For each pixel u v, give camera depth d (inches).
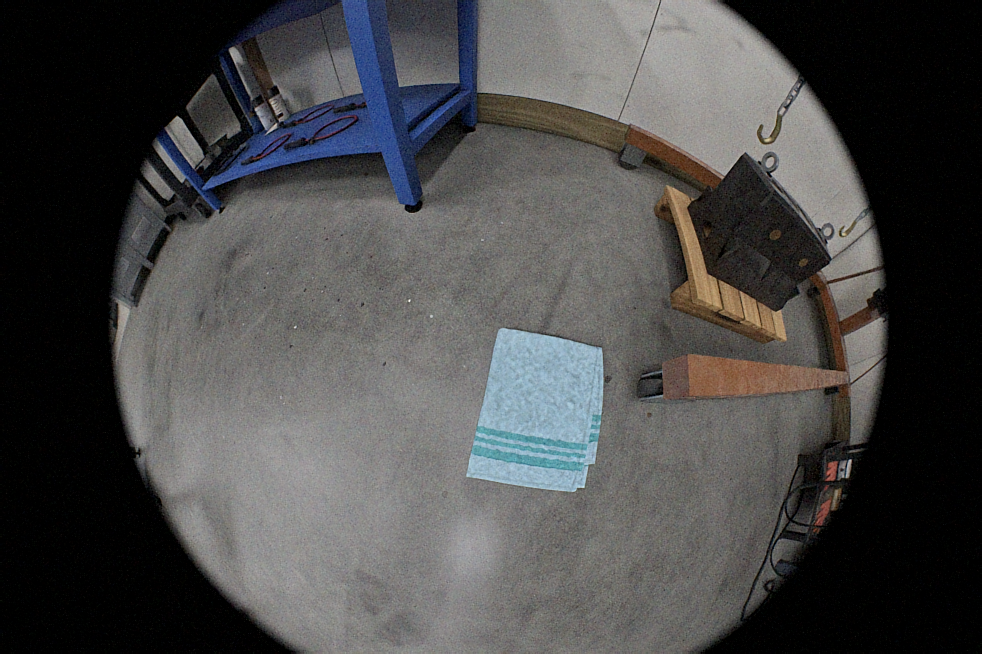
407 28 14.61
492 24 14.57
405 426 14.86
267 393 14.41
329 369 15.84
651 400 14.01
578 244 21.24
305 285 18.41
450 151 26.48
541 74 20.91
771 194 8.28
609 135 27.15
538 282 19.44
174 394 11.39
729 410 15.74
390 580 9.88
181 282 17.76
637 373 16.98
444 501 13.09
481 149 26.83
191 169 12.32
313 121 19.18
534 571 11.07
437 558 11.23
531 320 18.18
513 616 9.08
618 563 11.01
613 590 9.83
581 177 25.57
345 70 19.63
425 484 13.45
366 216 21.65
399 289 18.63
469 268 19.61
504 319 18.11
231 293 17.64
